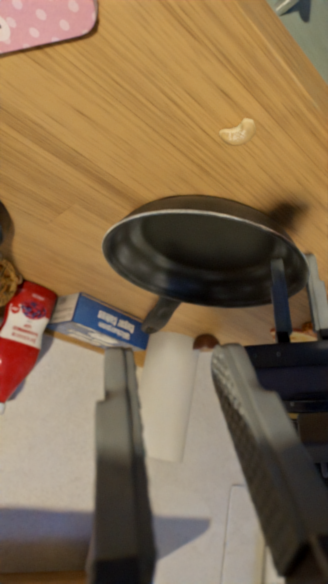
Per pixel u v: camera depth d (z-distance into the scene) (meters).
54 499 0.669
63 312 0.633
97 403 0.117
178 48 0.207
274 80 0.213
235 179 0.296
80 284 0.592
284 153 0.262
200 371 0.966
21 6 0.195
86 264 0.513
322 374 0.310
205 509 0.890
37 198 0.380
